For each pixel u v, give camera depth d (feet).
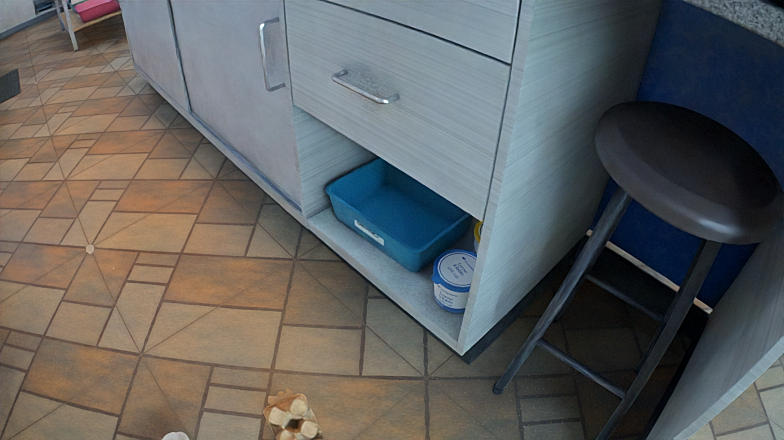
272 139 3.895
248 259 4.198
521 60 1.725
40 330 3.361
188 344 3.465
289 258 4.232
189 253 4.214
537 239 3.019
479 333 3.181
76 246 4.185
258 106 3.806
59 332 3.380
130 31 6.122
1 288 3.649
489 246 2.425
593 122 2.698
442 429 3.067
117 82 7.207
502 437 3.018
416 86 2.226
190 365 3.322
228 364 3.366
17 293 3.633
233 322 3.666
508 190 2.228
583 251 2.292
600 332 3.697
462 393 3.287
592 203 3.728
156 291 3.842
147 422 2.907
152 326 3.558
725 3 1.006
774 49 2.208
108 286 3.833
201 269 4.074
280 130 3.697
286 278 4.053
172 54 4.880
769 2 0.966
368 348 3.561
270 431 2.985
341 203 3.687
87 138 5.786
